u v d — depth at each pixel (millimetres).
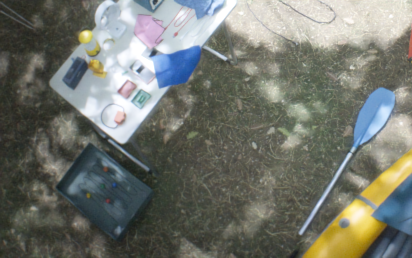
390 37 3535
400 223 2508
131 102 2419
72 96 2427
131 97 2446
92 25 3537
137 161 2919
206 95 3246
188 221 2737
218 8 2780
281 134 3105
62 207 2710
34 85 3211
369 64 3415
